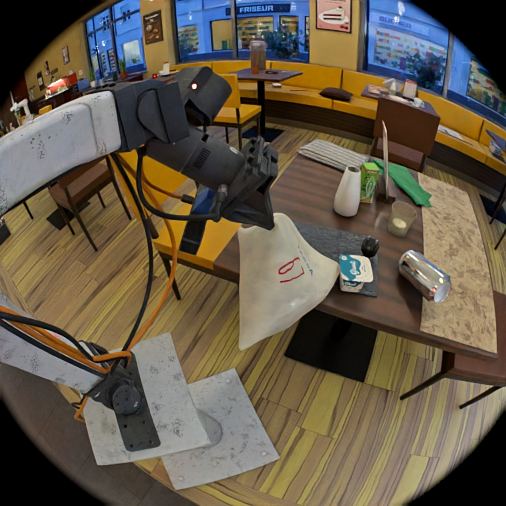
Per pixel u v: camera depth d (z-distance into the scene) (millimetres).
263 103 2521
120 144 190
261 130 2761
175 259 351
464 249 562
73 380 232
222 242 1005
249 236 416
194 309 1334
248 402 994
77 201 1375
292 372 1095
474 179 2169
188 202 378
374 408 935
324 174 796
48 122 128
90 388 254
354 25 2031
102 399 277
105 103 157
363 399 973
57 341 186
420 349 1101
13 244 1754
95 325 1248
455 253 554
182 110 212
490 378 551
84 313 1297
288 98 2667
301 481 738
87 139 163
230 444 861
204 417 684
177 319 1293
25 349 165
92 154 174
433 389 939
